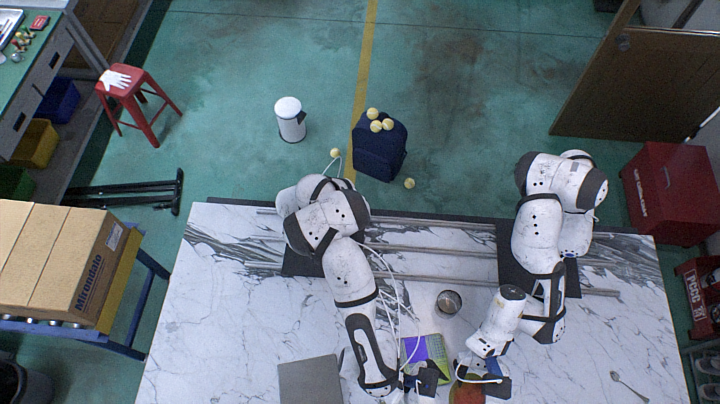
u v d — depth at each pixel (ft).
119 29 10.485
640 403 4.775
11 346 7.976
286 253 5.539
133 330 7.343
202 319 5.258
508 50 11.205
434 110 10.345
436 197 9.285
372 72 10.913
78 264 5.328
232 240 5.723
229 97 10.604
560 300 3.736
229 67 11.052
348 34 11.533
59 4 8.415
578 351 5.036
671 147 8.439
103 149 9.955
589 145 9.843
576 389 4.851
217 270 5.538
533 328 3.903
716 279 7.562
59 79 9.474
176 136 10.094
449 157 9.740
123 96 8.764
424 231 5.748
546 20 11.695
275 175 9.581
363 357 3.526
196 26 11.749
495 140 9.934
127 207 9.266
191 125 10.233
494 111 10.312
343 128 10.137
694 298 7.848
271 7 12.052
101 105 9.733
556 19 11.709
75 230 5.534
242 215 5.887
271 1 12.164
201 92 10.688
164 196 9.266
